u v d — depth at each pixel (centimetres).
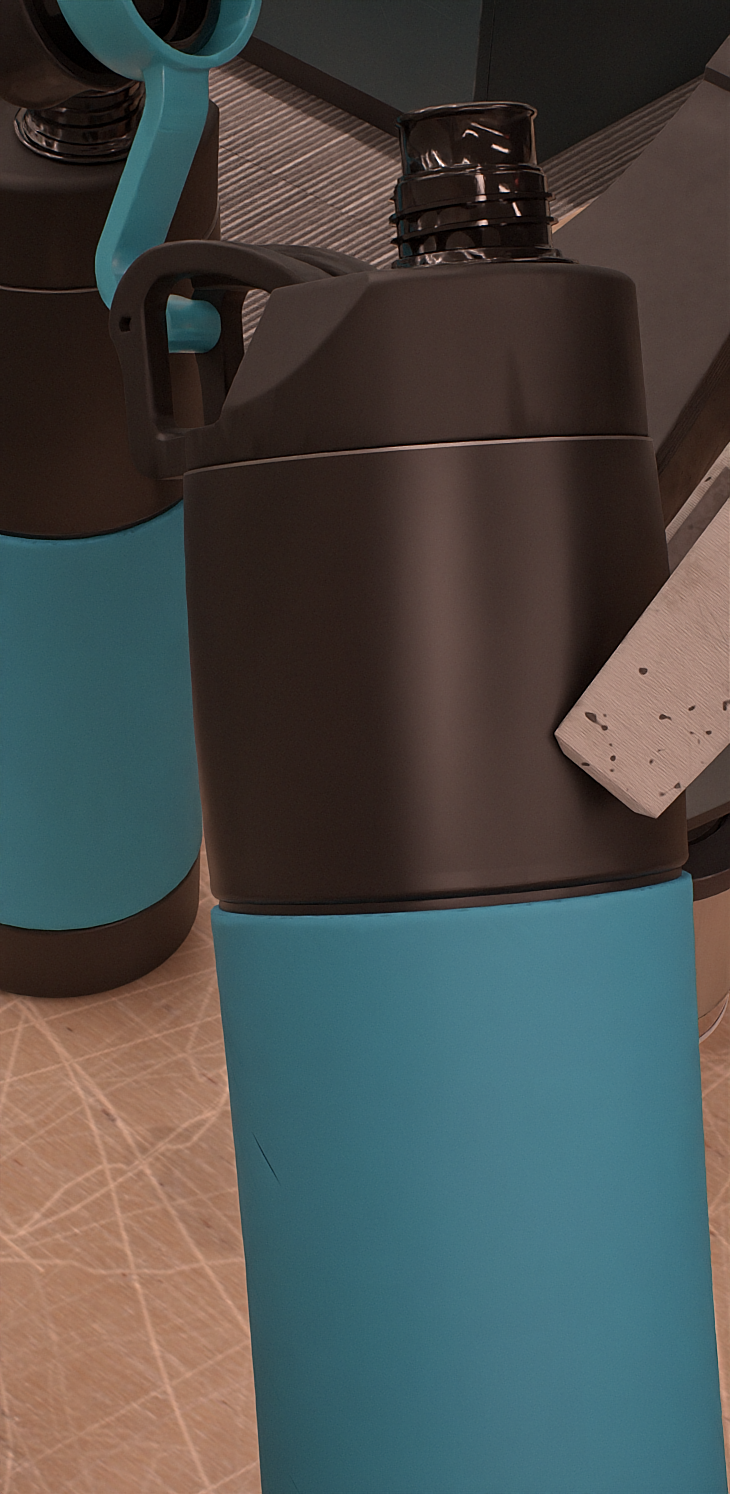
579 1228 51.5
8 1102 85.8
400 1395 51.6
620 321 52.7
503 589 50.9
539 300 51.3
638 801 51.1
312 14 297.7
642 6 301.9
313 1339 52.4
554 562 51.2
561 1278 51.4
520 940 51.1
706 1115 86.7
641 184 99.8
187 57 56.3
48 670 81.2
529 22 289.9
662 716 50.9
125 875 86.1
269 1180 52.9
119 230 57.0
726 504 50.5
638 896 52.1
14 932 86.8
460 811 50.9
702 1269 53.6
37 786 83.6
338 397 51.0
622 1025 51.9
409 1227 51.4
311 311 51.7
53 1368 79.8
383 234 292.7
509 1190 51.2
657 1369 52.3
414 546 50.8
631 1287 52.0
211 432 52.6
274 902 52.2
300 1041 52.0
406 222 52.9
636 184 99.8
